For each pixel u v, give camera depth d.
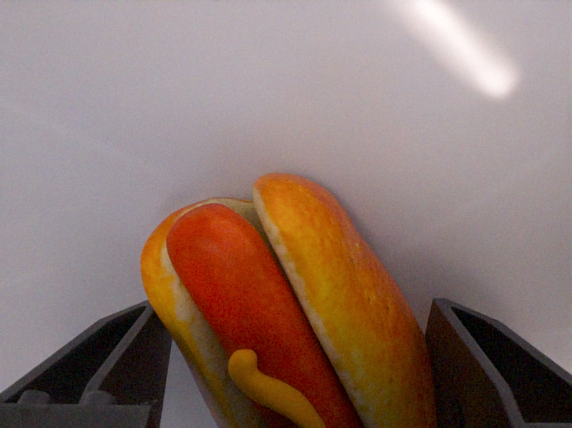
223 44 0.120
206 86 0.124
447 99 0.120
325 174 0.130
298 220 0.091
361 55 0.118
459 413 0.096
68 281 0.150
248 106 0.125
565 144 0.121
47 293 0.153
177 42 0.121
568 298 0.137
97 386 0.080
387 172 0.128
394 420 0.105
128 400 0.094
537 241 0.131
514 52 0.115
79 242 0.145
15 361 0.164
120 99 0.128
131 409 0.056
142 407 0.056
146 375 0.104
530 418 0.102
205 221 0.089
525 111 0.119
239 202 0.124
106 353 0.108
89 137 0.132
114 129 0.131
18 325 0.158
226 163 0.131
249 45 0.120
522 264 0.134
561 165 0.123
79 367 0.102
